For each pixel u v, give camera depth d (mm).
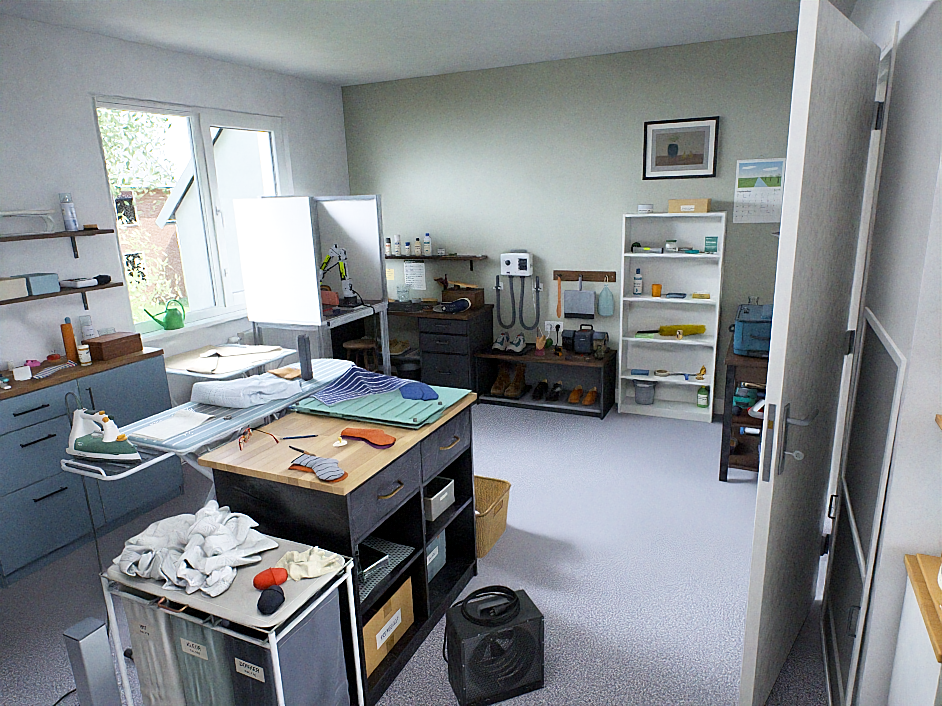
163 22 3292
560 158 4775
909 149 1682
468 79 4927
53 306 3369
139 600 1778
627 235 4568
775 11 3498
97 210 3548
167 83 3889
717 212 4201
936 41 1481
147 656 1868
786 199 1564
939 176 1364
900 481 1543
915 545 1564
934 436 1489
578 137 4681
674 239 4553
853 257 2202
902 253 1659
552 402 4907
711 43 4169
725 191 4351
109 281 3457
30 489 2918
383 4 3114
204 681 1774
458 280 5178
